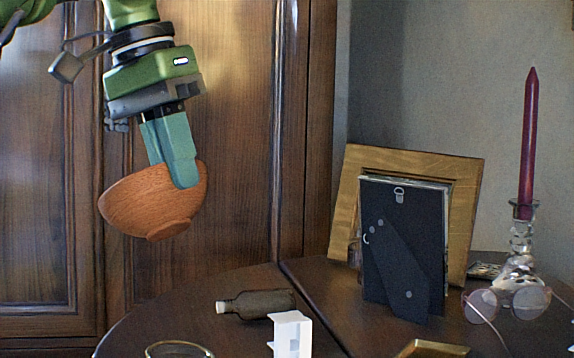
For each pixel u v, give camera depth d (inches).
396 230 45.34
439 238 44.47
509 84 63.25
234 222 81.60
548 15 57.09
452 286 51.50
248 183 81.24
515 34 62.01
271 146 81.05
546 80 57.75
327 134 81.77
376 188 45.90
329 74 80.79
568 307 47.60
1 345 78.32
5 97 74.95
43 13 26.02
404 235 45.68
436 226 44.38
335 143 105.69
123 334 41.83
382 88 92.13
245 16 78.38
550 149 57.47
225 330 42.96
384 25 91.03
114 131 74.25
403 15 85.25
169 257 80.86
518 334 43.11
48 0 25.78
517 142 62.23
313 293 49.53
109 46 32.38
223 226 81.45
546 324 44.67
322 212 82.91
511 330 43.71
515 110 62.42
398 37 86.86
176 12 76.97
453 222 51.78
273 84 80.03
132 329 42.60
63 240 78.31
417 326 44.21
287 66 79.59
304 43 79.55
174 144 32.96
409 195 44.82
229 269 82.31
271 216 82.07
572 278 54.74
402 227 45.62
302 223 82.59
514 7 61.98
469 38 70.02
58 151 76.87
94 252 78.47
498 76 65.02
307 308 46.79
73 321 79.40
